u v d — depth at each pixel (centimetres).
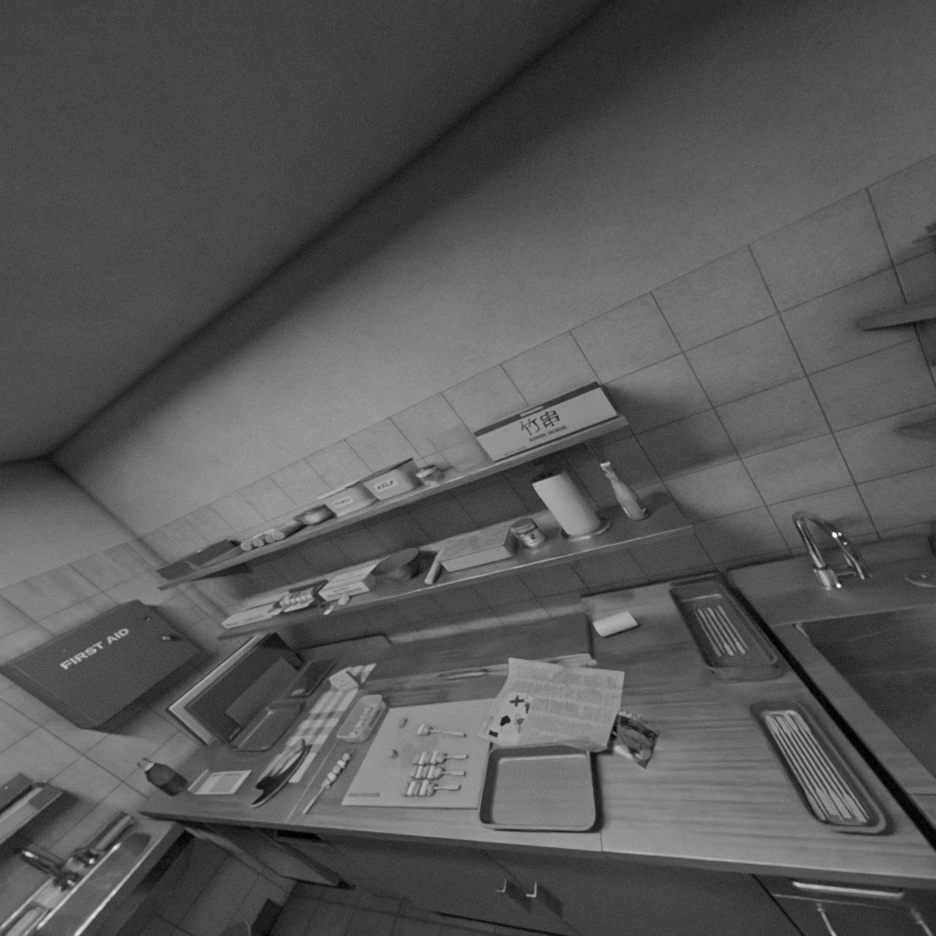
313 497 129.9
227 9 43.6
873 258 69.7
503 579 127.2
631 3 62.2
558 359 90.6
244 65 49.8
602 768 74.2
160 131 53.3
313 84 55.8
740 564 104.5
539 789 75.3
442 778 85.6
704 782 64.9
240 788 111.5
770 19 59.7
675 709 79.6
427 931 115.5
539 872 81.5
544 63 67.8
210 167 61.7
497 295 87.2
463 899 100.9
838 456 86.4
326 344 102.6
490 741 90.0
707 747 70.0
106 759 123.9
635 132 69.2
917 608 79.3
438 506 119.3
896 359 75.8
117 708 122.6
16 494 140.0
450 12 54.0
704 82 64.4
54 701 115.9
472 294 88.3
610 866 72.6
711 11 60.7
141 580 157.6
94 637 127.0
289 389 111.9
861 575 72.6
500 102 71.6
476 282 86.9
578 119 70.2
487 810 74.7
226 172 63.8
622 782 70.3
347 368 104.4
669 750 72.3
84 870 106.4
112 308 84.6
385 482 97.7
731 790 62.3
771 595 98.7
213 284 91.3
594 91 68.0
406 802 83.5
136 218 65.1
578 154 72.5
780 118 64.3
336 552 140.0
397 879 105.9
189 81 48.9
